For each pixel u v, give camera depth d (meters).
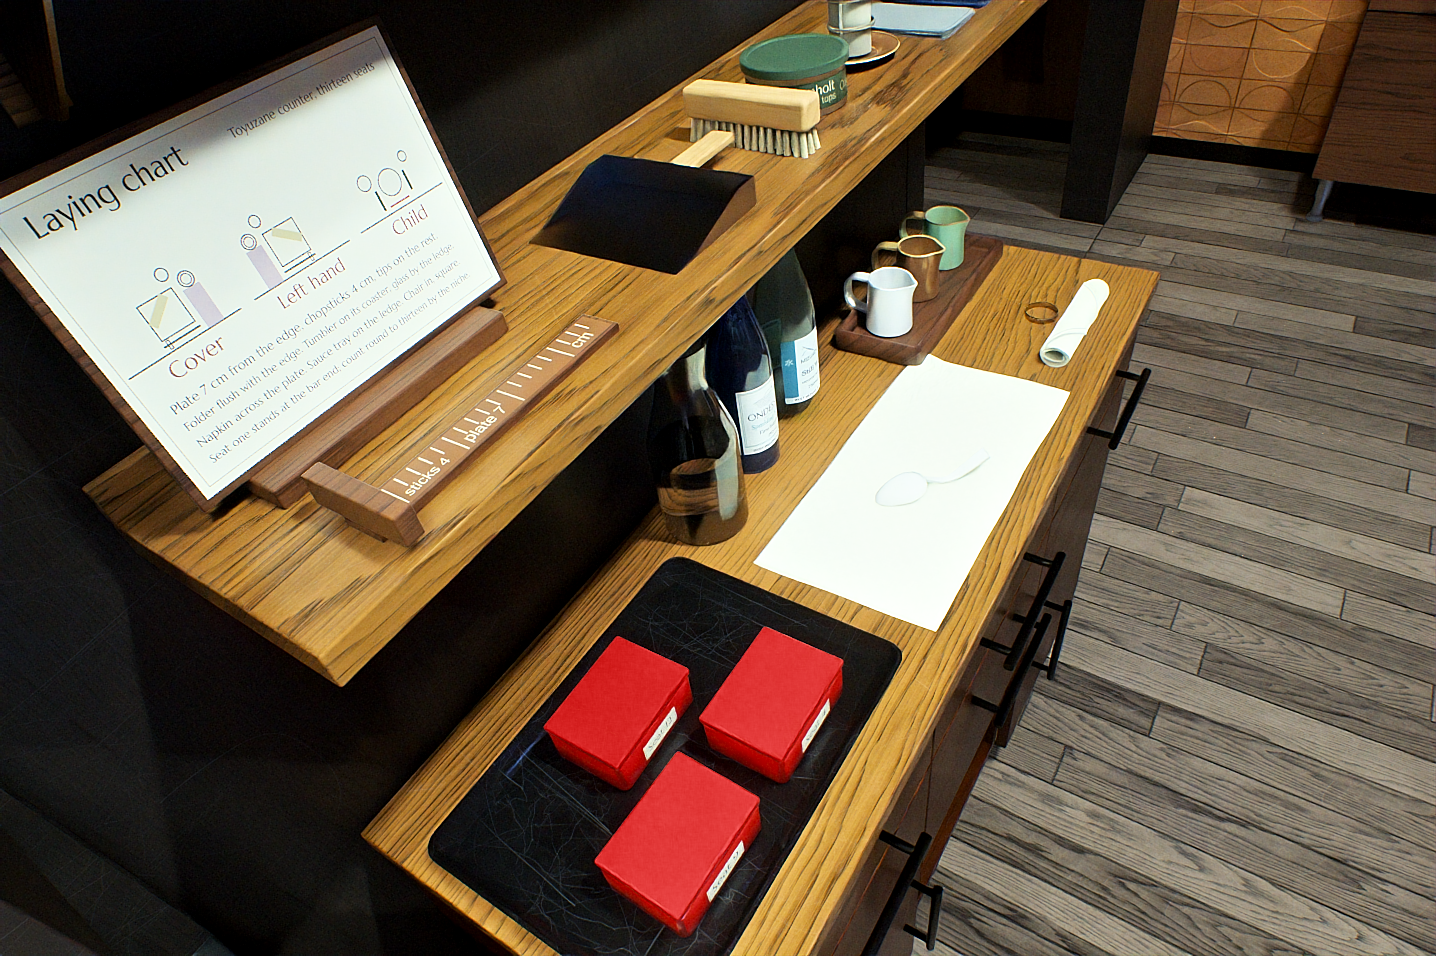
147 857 0.622
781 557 0.963
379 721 0.780
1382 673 1.657
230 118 0.474
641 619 0.922
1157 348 2.447
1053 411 1.072
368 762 0.784
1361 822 1.470
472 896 0.739
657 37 0.810
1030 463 1.018
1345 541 1.889
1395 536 1.880
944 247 1.219
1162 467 2.120
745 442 1.030
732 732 0.755
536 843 0.760
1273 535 1.928
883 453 1.061
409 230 0.570
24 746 0.527
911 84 0.852
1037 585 1.233
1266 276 2.623
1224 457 2.116
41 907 0.326
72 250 0.427
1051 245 2.906
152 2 0.464
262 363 0.509
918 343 1.191
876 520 0.984
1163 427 2.219
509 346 0.608
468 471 0.516
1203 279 2.654
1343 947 1.339
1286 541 1.913
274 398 0.517
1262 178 3.042
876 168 1.298
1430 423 2.103
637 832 0.702
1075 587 1.754
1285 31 2.804
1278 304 2.518
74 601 0.527
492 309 0.647
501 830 0.773
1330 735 1.585
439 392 0.579
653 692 0.795
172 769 0.618
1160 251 2.795
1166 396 2.300
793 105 0.732
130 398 0.457
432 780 0.825
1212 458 2.119
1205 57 2.977
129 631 0.562
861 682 0.832
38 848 0.530
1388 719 1.590
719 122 0.801
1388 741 1.561
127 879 0.589
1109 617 1.835
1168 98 3.124
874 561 0.942
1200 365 2.371
